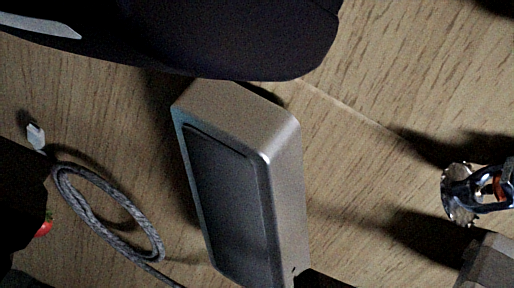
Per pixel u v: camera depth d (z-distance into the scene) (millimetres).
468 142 445
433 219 515
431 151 465
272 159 477
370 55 428
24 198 149
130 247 734
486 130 431
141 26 212
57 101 628
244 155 483
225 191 529
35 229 149
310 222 590
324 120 489
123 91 571
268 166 478
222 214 558
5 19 225
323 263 628
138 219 661
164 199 672
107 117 611
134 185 678
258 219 531
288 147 487
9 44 595
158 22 216
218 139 488
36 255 936
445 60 406
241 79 255
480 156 449
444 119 439
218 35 238
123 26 209
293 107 494
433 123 446
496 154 442
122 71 552
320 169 532
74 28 215
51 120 657
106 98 590
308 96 479
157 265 788
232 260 607
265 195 505
